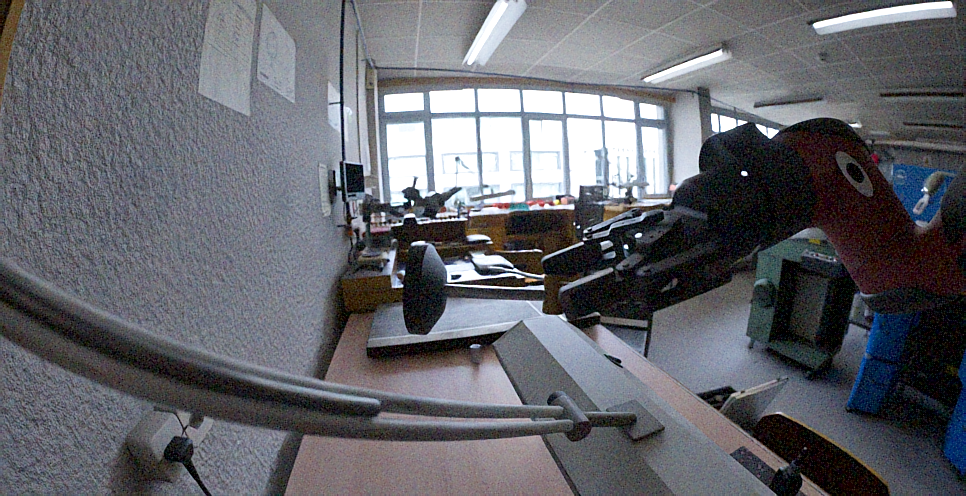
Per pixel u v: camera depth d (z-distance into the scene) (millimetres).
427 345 959
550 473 499
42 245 122
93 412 155
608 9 1912
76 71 133
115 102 207
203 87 398
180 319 347
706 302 3018
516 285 1447
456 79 3387
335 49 1432
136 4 189
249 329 560
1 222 70
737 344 2113
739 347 2064
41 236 120
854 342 1609
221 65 444
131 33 200
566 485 467
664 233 198
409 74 3319
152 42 246
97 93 173
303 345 862
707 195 195
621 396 360
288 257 831
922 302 96
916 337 788
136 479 179
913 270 104
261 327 616
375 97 2853
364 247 1735
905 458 501
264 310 644
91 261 190
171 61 299
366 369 884
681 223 206
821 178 169
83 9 108
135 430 204
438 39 2475
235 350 492
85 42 131
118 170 231
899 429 673
